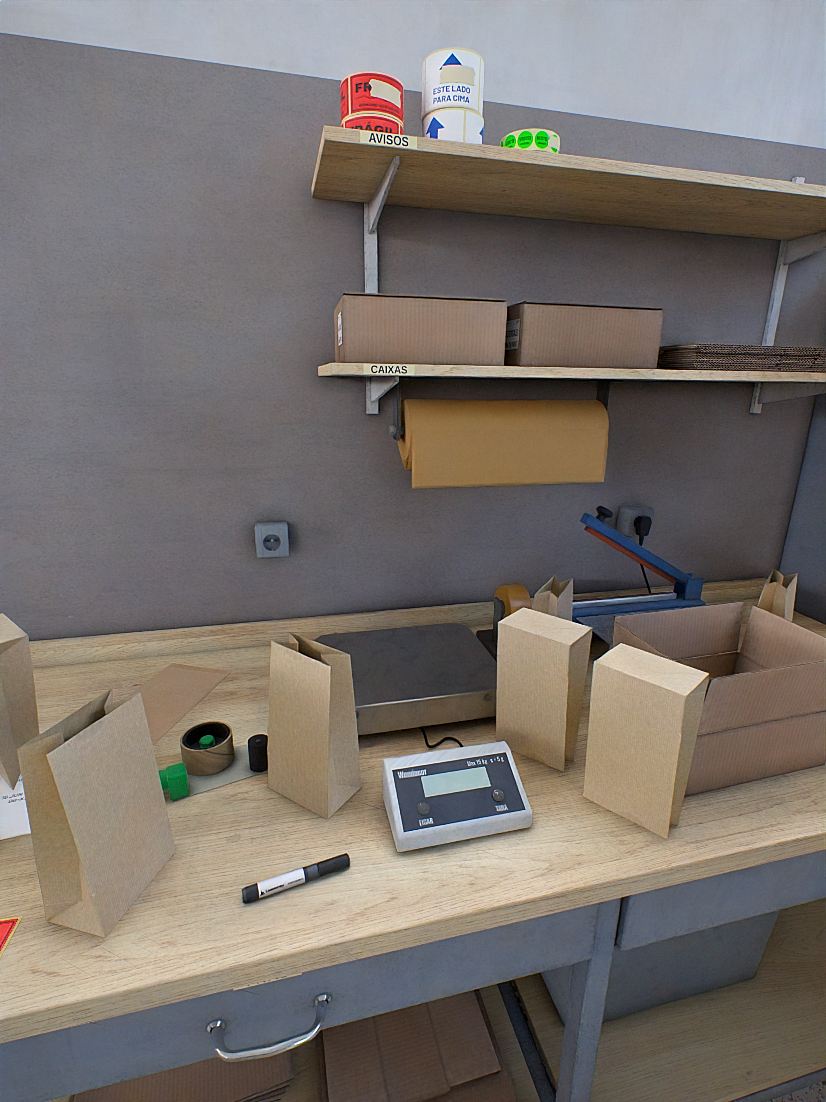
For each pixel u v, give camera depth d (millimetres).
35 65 953
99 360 1101
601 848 765
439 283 1215
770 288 1414
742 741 862
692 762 843
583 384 1365
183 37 990
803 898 885
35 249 1025
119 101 994
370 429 1269
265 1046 639
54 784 614
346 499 1302
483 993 1201
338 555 1337
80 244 1040
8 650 824
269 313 1151
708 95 1240
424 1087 996
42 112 973
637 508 1457
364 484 1303
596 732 808
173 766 849
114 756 649
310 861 739
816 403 1539
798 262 1412
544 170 942
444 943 718
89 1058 632
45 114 975
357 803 841
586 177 971
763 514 1616
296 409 1218
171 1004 638
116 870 651
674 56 1200
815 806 847
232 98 1033
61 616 1222
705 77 1228
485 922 682
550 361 1053
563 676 849
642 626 1016
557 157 919
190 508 1223
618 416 1413
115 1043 635
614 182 993
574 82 1166
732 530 1605
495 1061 1035
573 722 925
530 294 1270
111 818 645
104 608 1239
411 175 972
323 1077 1017
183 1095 1013
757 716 852
